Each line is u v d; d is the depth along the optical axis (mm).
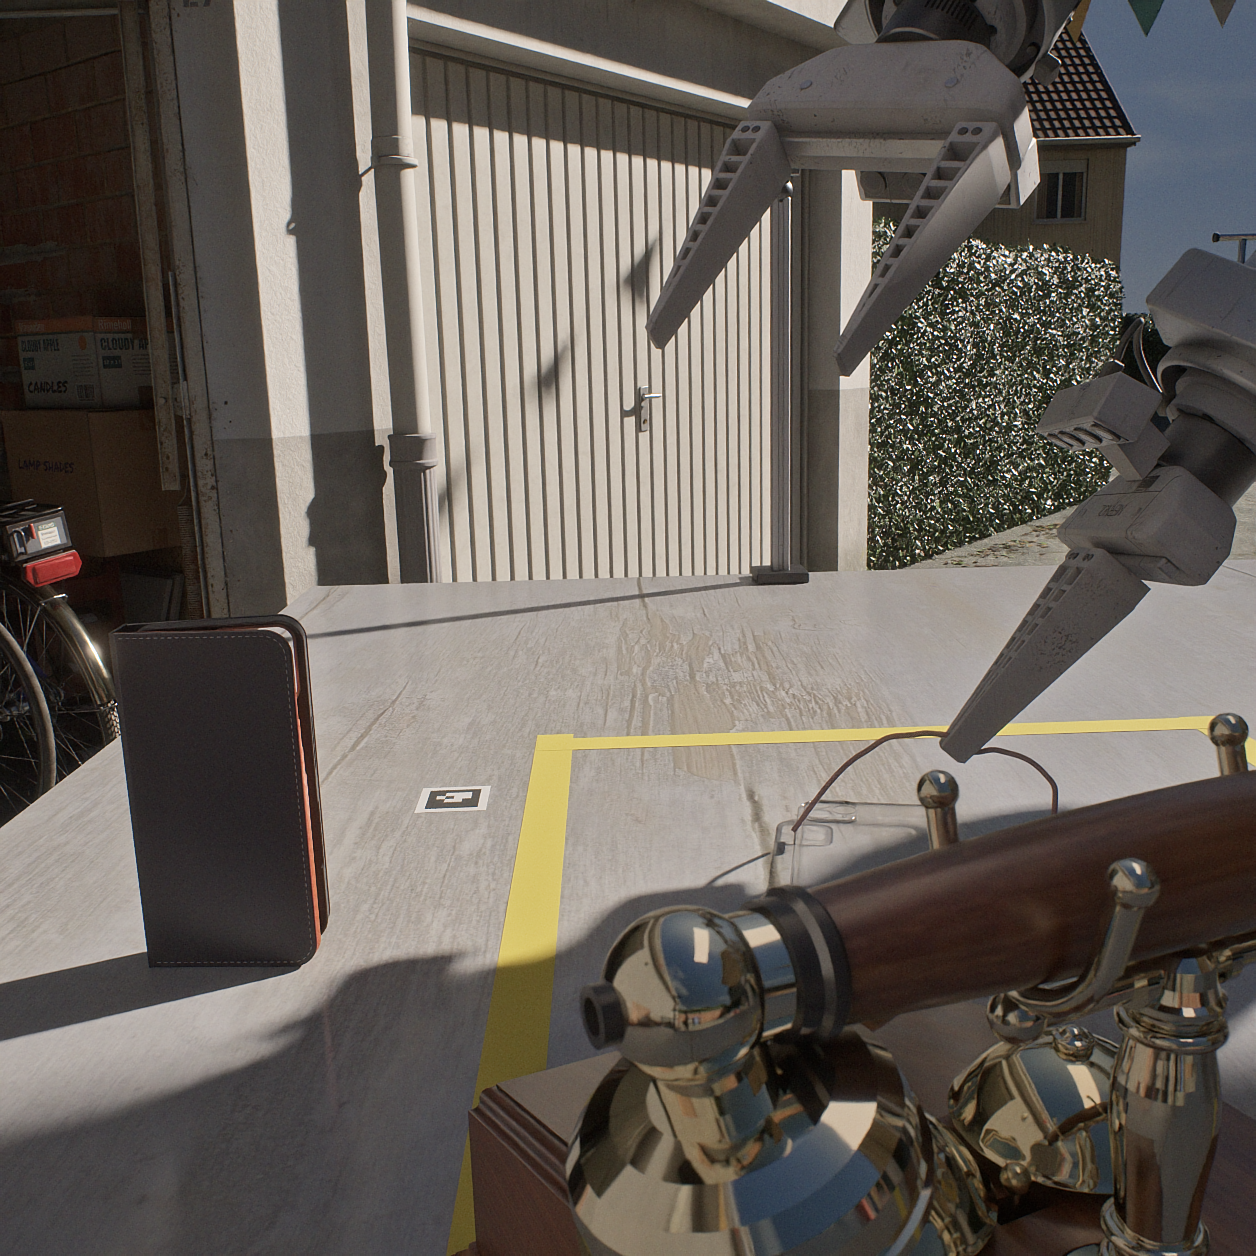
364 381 3252
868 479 5878
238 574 3114
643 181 4404
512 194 3870
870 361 5755
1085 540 646
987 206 531
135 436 3343
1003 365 7052
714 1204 147
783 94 585
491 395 3878
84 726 3328
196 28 2834
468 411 3804
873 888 164
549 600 1347
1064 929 168
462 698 968
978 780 755
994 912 165
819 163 601
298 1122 434
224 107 2870
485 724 898
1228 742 217
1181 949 184
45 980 539
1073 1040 254
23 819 733
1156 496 579
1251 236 4277
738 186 577
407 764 814
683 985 147
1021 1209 245
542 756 822
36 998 524
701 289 575
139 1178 406
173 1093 453
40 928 590
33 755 3144
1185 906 176
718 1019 147
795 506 5537
